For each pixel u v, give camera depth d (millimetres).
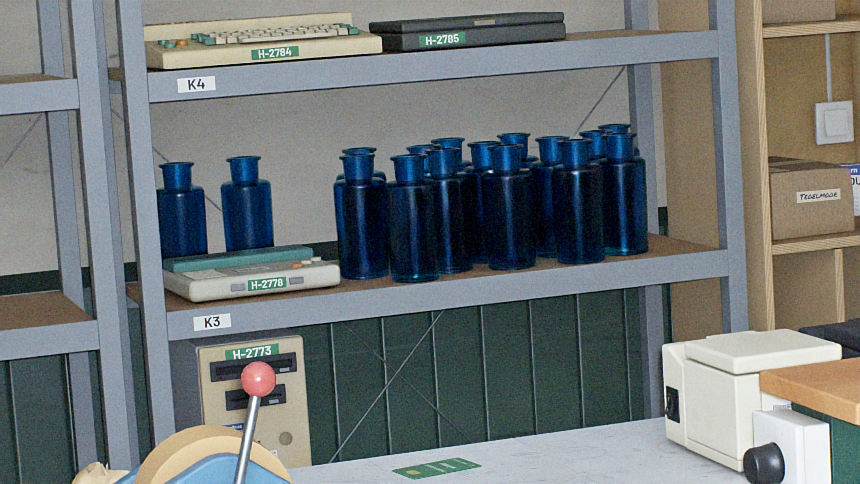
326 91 3726
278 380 3348
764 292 3602
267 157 3703
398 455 2324
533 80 3851
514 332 3892
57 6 3507
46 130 3572
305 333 3761
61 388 3628
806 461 1838
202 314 3280
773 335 2229
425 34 3399
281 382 3350
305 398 3367
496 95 3831
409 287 3387
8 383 3597
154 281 3249
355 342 3793
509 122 3845
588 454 2271
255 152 3695
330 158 3741
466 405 3876
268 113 3695
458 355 3861
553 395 3932
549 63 3425
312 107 3720
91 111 3190
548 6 3846
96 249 3214
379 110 3761
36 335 3198
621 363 3970
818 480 1844
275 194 3715
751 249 3633
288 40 3358
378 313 3374
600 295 3941
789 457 1845
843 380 1852
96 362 3643
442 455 2310
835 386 1829
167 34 3398
